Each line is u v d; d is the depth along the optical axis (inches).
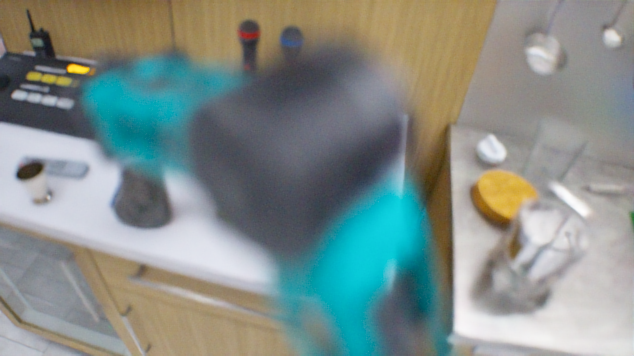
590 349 26.88
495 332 27.47
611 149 42.36
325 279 8.01
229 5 40.20
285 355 38.46
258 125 6.48
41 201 31.04
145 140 11.01
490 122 43.50
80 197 32.20
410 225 9.34
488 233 33.96
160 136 10.96
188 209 32.62
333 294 8.15
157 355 46.31
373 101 7.79
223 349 40.51
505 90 40.65
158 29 43.32
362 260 8.23
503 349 27.93
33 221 30.06
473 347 29.82
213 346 40.52
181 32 43.15
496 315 28.45
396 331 9.91
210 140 7.19
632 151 41.90
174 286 33.50
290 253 7.64
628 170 42.65
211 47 43.84
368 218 8.31
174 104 9.17
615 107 39.03
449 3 36.18
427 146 47.44
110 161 13.85
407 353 10.20
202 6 40.71
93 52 46.75
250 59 38.45
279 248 7.81
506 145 43.05
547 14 34.66
